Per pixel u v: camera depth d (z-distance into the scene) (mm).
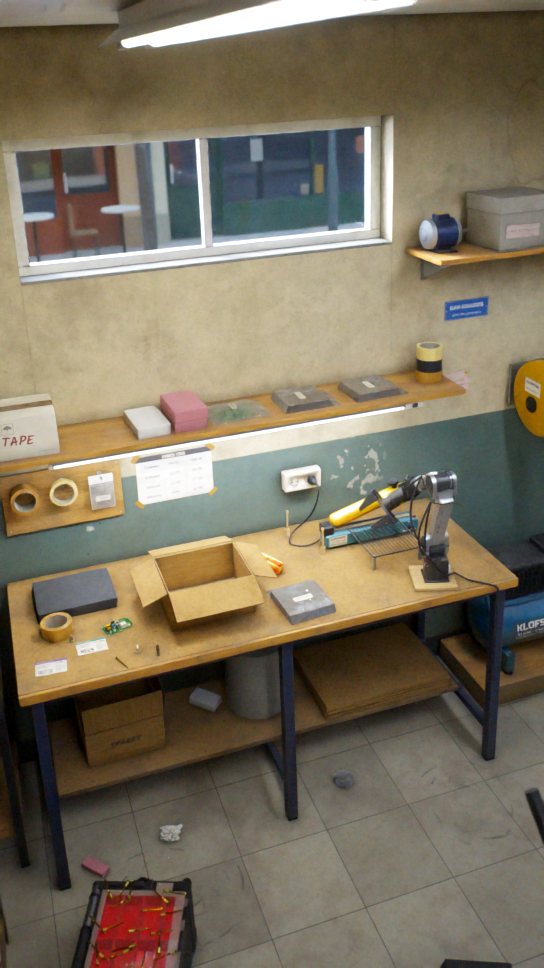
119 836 3173
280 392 3275
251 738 3336
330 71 3047
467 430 3716
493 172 3372
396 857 3041
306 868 3014
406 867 3001
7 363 3006
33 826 3231
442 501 2954
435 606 3107
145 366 3169
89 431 3072
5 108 2753
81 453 2896
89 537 3310
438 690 3546
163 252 3161
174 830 3149
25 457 2876
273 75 2988
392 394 3280
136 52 2825
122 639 2904
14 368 3019
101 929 2561
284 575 3227
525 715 3668
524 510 3956
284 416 3125
